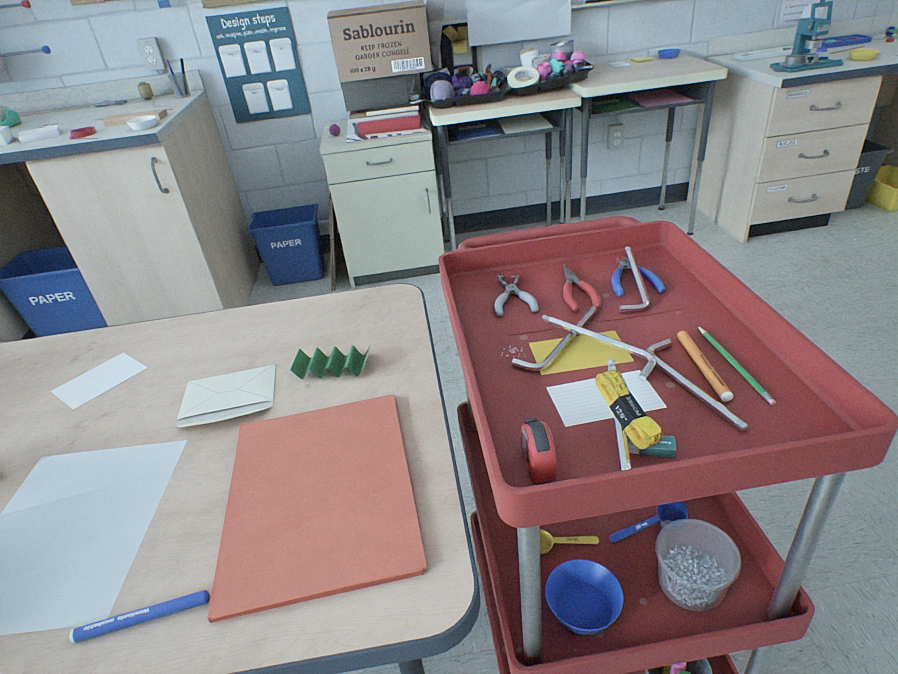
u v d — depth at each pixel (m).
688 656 0.785
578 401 0.728
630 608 0.855
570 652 0.812
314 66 2.577
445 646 0.585
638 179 3.068
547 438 0.610
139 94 2.514
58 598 0.654
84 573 0.679
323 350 1.014
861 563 1.353
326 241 3.028
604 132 2.910
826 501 0.671
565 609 0.860
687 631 0.819
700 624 0.826
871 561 1.355
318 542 0.671
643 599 0.864
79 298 2.350
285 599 0.615
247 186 2.825
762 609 0.835
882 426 0.586
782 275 2.431
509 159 2.920
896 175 2.954
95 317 2.412
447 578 0.627
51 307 2.357
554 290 0.958
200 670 0.571
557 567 0.877
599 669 0.773
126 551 0.699
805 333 2.091
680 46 2.731
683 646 0.768
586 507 0.585
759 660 0.875
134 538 0.714
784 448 0.576
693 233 2.818
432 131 2.712
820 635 1.230
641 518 0.981
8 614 0.644
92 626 0.606
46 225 2.718
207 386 0.954
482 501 1.044
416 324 1.054
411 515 0.690
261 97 2.604
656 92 2.670
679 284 0.935
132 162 1.995
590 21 2.622
